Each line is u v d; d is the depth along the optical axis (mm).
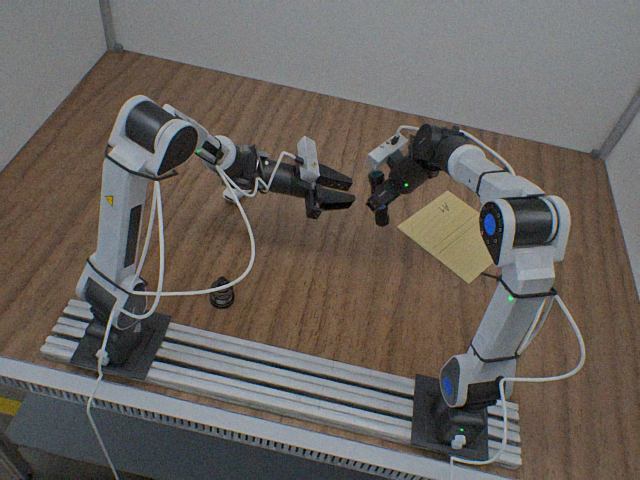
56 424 1502
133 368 921
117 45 1565
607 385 1061
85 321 993
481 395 822
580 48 1341
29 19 1196
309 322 1067
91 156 1287
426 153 878
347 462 934
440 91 1495
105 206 755
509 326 727
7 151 1225
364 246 1214
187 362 948
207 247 1155
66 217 1159
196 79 1538
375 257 1197
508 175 744
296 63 1515
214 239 1172
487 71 1428
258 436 914
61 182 1221
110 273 810
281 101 1522
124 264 800
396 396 957
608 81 1388
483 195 736
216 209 1229
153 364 937
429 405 943
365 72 1496
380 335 1069
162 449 1495
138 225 779
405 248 1225
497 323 726
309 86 1560
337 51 1466
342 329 1067
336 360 1021
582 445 974
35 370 938
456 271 1196
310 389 944
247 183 963
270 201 1266
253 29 1464
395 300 1128
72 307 994
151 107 733
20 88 1220
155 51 1570
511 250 673
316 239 1209
